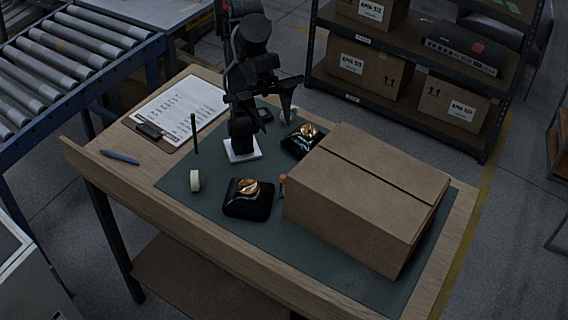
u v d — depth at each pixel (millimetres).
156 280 1669
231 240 989
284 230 1120
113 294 1885
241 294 1650
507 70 2321
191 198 1175
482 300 1921
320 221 1066
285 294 978
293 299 972
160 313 1842
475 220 2247
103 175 1148
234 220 1134
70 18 1806
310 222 1093
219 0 1127
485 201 2338
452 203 1197
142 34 1710
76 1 1944
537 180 2464
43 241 2042
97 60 1577
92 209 2199
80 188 2287
